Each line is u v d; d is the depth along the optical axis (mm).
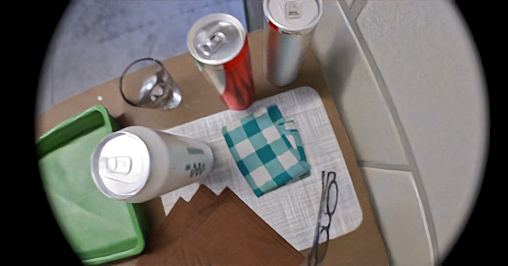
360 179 307
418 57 161
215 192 304
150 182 148
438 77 147
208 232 290
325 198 301
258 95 330
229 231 290
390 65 200
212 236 289
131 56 1318
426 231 207
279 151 296
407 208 237
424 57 155
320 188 304
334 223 295
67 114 328
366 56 237
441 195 175
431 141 174
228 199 300
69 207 297
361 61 248
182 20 1357
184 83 335
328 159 311
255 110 324
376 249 289
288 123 315
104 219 295
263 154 294
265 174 285
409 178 220
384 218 305
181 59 342
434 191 184
